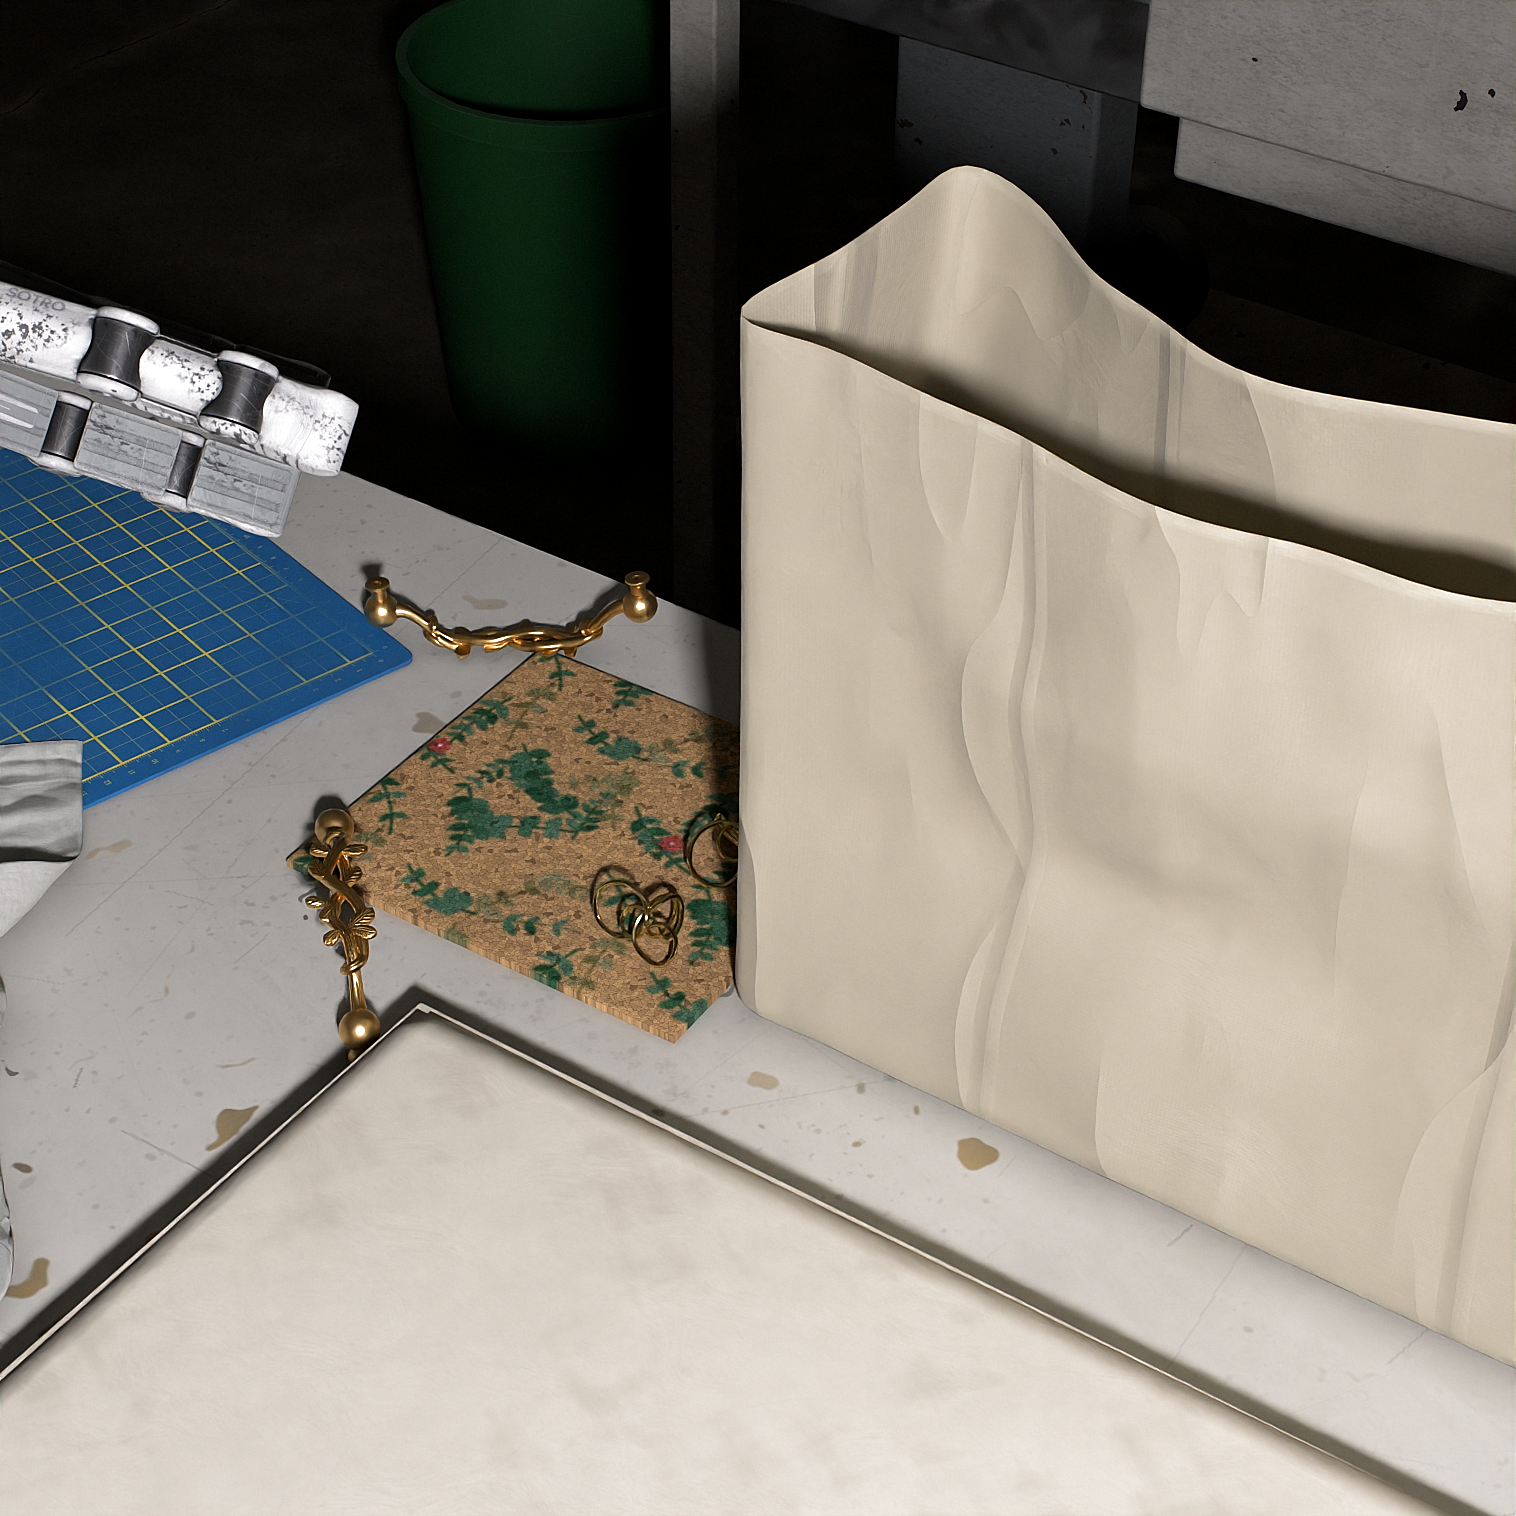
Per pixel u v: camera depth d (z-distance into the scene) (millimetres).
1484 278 3519
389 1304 1060
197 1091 1190
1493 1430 1058
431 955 1257
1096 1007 1111
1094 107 2435
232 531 1512
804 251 3555
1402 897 996
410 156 3747
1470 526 1023
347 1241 1084
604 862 1301
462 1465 1003
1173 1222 1138
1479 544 1026
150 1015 1225
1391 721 943
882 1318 1057
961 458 991
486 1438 1012
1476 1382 1076
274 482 756
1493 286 3503
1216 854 1034
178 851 1311
